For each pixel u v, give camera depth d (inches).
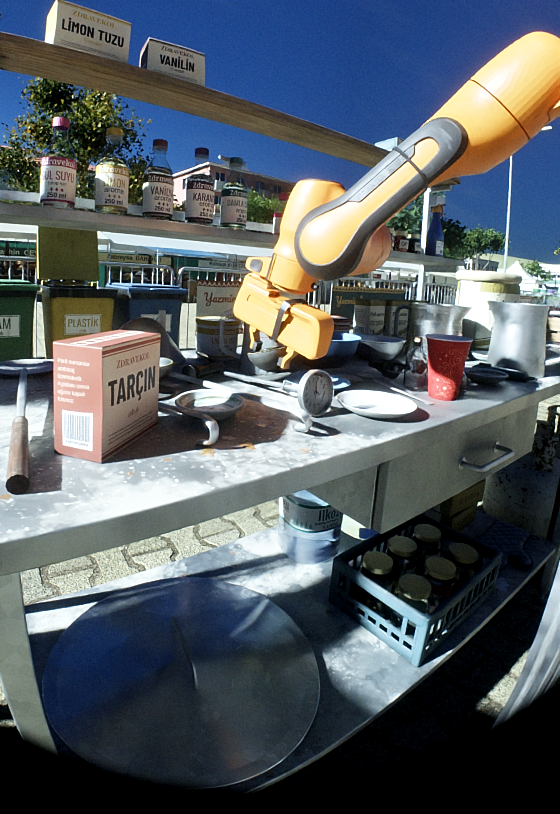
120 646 29.75
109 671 27.37
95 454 16.23
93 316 120.58
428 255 51.98
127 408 17.79
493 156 19.12
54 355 16.42
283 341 28.06
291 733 23.85
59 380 16.44
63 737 21.68
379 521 21.93
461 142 18.15
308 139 43.63
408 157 18.91
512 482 58.35
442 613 30.56
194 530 62.88
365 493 22.56
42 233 133.49
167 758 21.19
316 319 25.89
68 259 136.92
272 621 34.31
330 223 20.77
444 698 34.12
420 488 23.52
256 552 45.22
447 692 34.82
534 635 41.05
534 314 35.59
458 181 56.95
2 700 30.93
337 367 37.04
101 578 50.39
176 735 22.85
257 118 38.52
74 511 12.69
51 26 28.08
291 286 26.42
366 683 28.56
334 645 32.48
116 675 27.02
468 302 47.32
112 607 34.68
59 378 16.43
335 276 21.69
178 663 28.40
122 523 12.79
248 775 20.43
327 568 42.82
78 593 36.76
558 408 134.86
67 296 114.95
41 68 29.08
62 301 115.19
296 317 27.15
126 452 17.42
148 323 32.94
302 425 20.68
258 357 29.18
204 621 33.05
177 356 35.15
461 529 49.48
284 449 18.63
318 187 24.61
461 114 18.59
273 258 26.72
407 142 19.13
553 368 41.17
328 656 31.30
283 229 26.22
